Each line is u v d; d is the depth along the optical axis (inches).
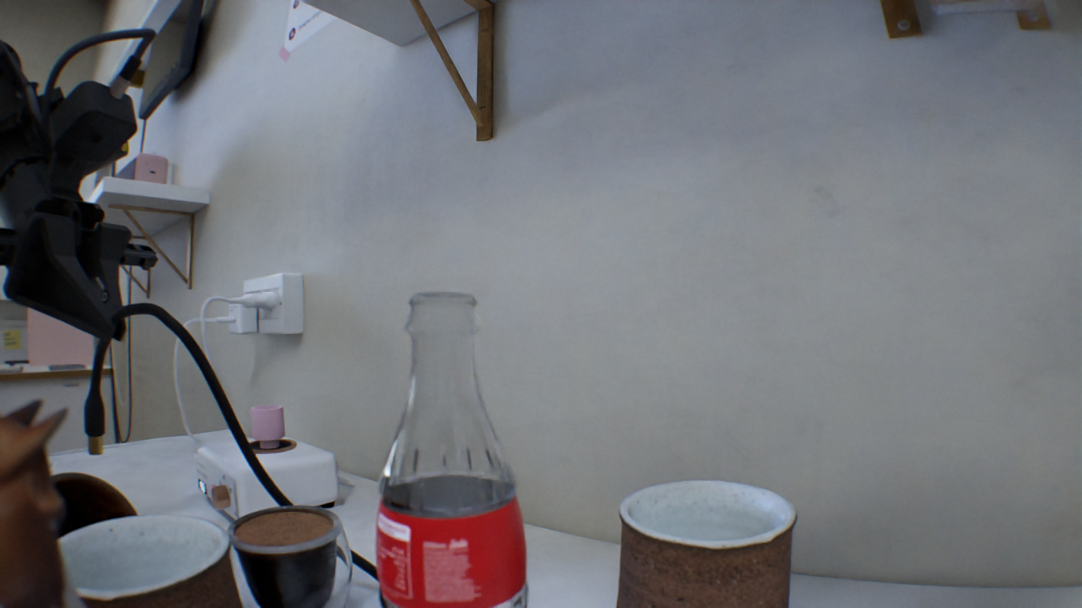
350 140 20.77
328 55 22.15
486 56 16.32
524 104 15.69
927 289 9.78
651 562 7.45
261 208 25.37
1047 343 8.22
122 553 6.55
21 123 9.77
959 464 9.28
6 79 8.27
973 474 9.09
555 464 15.14
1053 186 8.03
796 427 11.42
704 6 12.41
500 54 16.24
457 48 17.34
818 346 11.17
